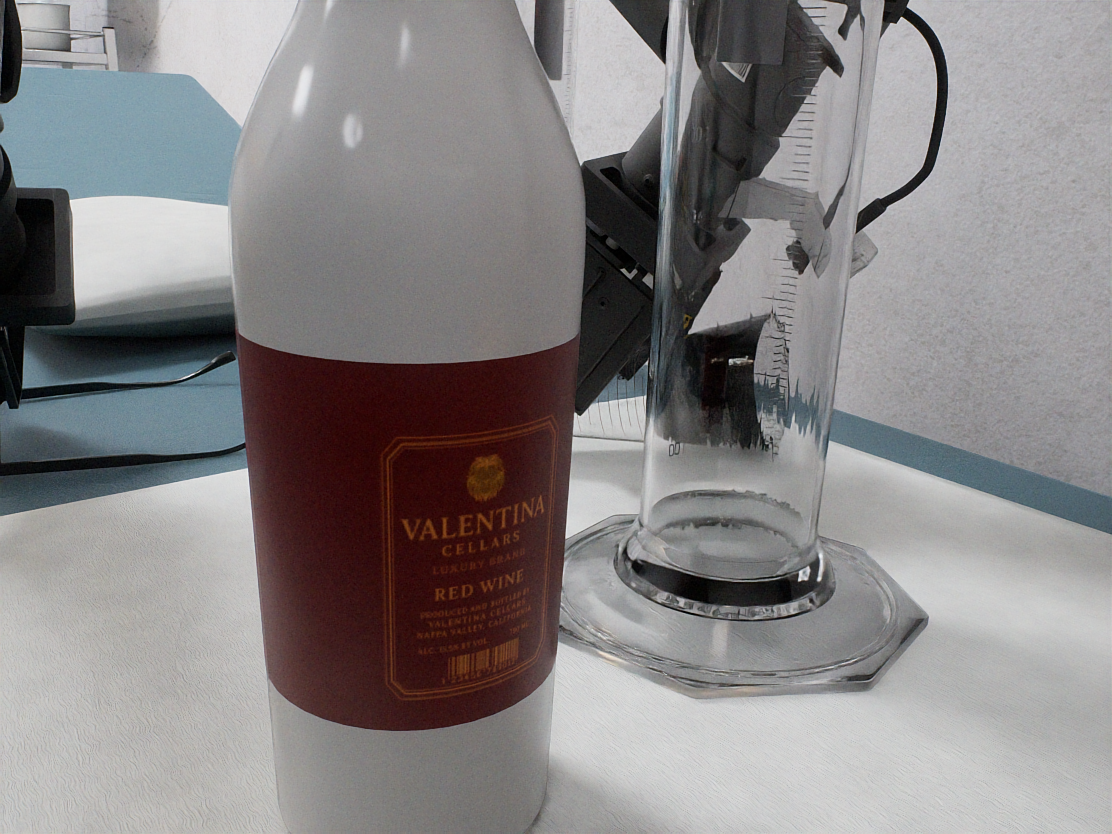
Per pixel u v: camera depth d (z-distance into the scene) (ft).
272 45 5.203
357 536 0.713
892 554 1.468
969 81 2.174
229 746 0.983
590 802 0.924
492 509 0.729
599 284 1.618
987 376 2.241
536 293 0.699
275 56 0.697
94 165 4.128
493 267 0.670
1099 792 0.963
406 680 0.750
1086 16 1.961
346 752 0.776
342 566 0.724
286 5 4.989
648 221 1.505
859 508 1.634
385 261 0.649
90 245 2.484
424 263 0.652
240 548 1.409
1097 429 2.061
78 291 2.273
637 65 3.009
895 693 1.116
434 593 0.731
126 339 2.560
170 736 0.995
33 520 1.474
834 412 2.164
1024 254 2.132
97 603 1.245
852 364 2.533
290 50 0.678
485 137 0.658
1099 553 1.498
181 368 2.314
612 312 1.624
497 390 0.700
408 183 0.641
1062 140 2.033
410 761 0.774
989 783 0.971
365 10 0.655
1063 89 2.017
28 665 1.107
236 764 0.957
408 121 0.642
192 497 1.578
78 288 2.284
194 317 2.435
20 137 4.201
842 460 1.857
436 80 0.650
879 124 2.370
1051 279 2.093
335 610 0.738
